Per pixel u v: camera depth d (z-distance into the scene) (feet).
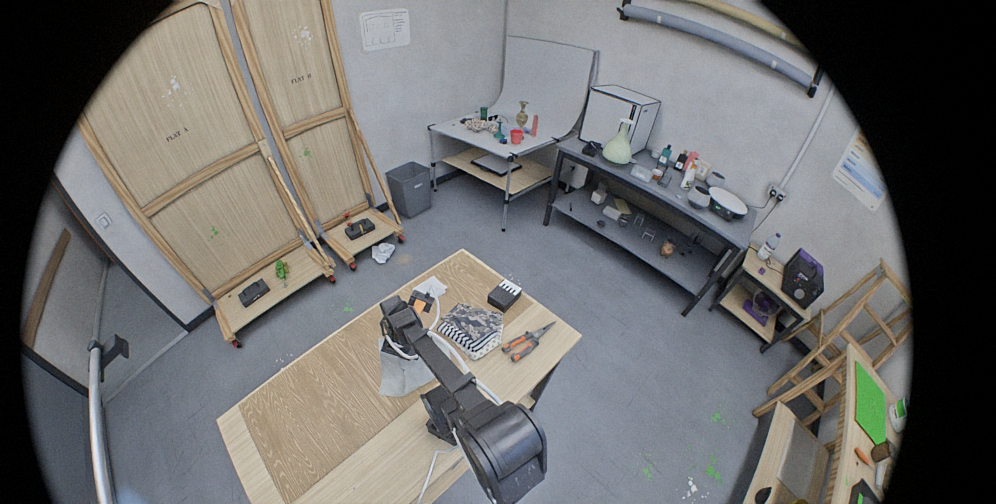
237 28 3.148
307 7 3.708
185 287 5.871
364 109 6.440
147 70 2.506
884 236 2.884
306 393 2.917
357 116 6.453
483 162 8.558
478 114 8.357
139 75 2.448
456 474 4.229
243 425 2.708
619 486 4.677
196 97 3.570
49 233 4.739
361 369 3.073
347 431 2.707
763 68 3.335
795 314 4.890
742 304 6.375
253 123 4.712
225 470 4.742
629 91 5.838
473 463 1.169
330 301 7.012
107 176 3.043
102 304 7.384
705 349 6.172
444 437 2.558
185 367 5.975
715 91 4.535
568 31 5.934
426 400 2.253
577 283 7.272
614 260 7.769
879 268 2.840
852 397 2.446
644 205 7.926
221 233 5.722
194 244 5.355
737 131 4.743
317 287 7.283
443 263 3.933
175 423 5.182
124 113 2.672
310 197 6.876
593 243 8.152
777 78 3.236
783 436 4.091
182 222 4.868
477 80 7.937
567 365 6.012
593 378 5.840
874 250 3.251
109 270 8.526
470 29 6.453
